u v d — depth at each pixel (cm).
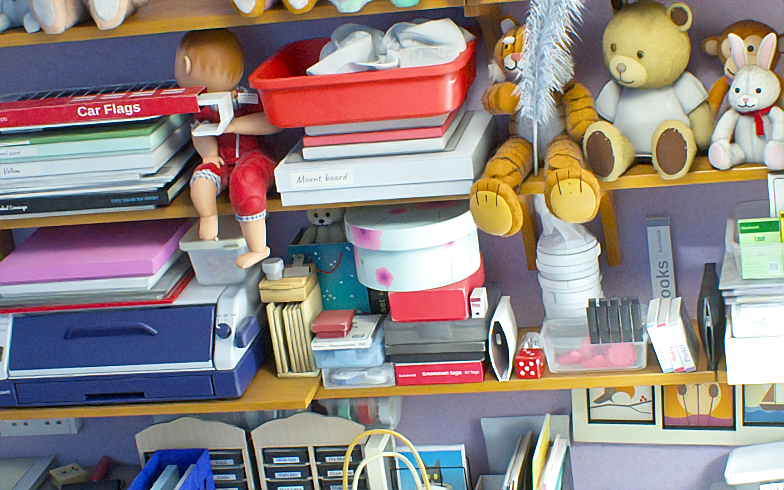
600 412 305.0
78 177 284.8
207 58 279.3
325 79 266.8
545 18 254.8
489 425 309.6
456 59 265.6
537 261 288.7
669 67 263.2
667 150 261.7
